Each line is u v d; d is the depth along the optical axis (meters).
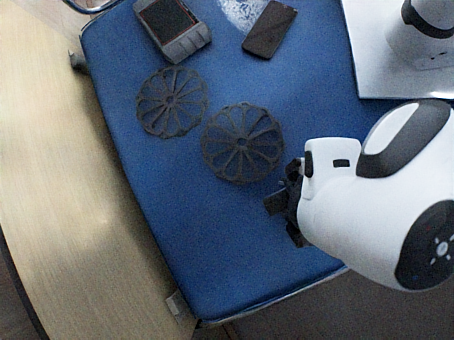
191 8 0.653
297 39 0.613
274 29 0.613
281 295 0.600
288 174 0.458
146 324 0.546
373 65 0.570
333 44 0.601
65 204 0.496
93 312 0.424
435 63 0.540
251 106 0.601
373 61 0.570
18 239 0.346
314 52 0.606
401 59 0.561
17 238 0.345
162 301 0.657
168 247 0.633
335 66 0.599
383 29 0.567
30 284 0.328
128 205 0.740
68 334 0.344
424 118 0.202
